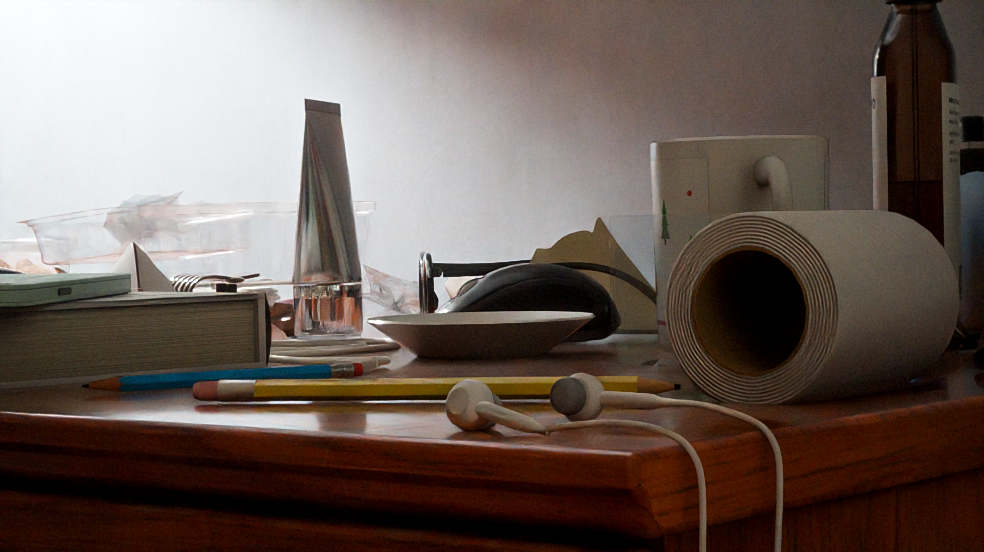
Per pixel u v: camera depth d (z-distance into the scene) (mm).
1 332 834
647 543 588
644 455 560
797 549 635
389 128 1581
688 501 574
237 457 650
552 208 1486
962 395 708
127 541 699
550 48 1483
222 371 817
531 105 1495
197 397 739
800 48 1355
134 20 1757
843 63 1336
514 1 1502
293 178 1646
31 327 844
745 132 1383
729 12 1388
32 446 715
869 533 668
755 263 727
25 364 842
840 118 1338
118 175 1776
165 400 759
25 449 720
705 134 1403
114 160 1778
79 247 1811
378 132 1588
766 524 622
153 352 890
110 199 1783
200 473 668
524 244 1503
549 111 1485
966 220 1100
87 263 1805
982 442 704
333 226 1072
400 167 1575
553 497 578
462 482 596
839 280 678
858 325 688
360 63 1597
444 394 724
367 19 1591
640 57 1434
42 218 1841
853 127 1333
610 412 673
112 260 1784
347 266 1077
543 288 1061
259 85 1666
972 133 1124
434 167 1554
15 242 1865
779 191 919
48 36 1828
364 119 1597
